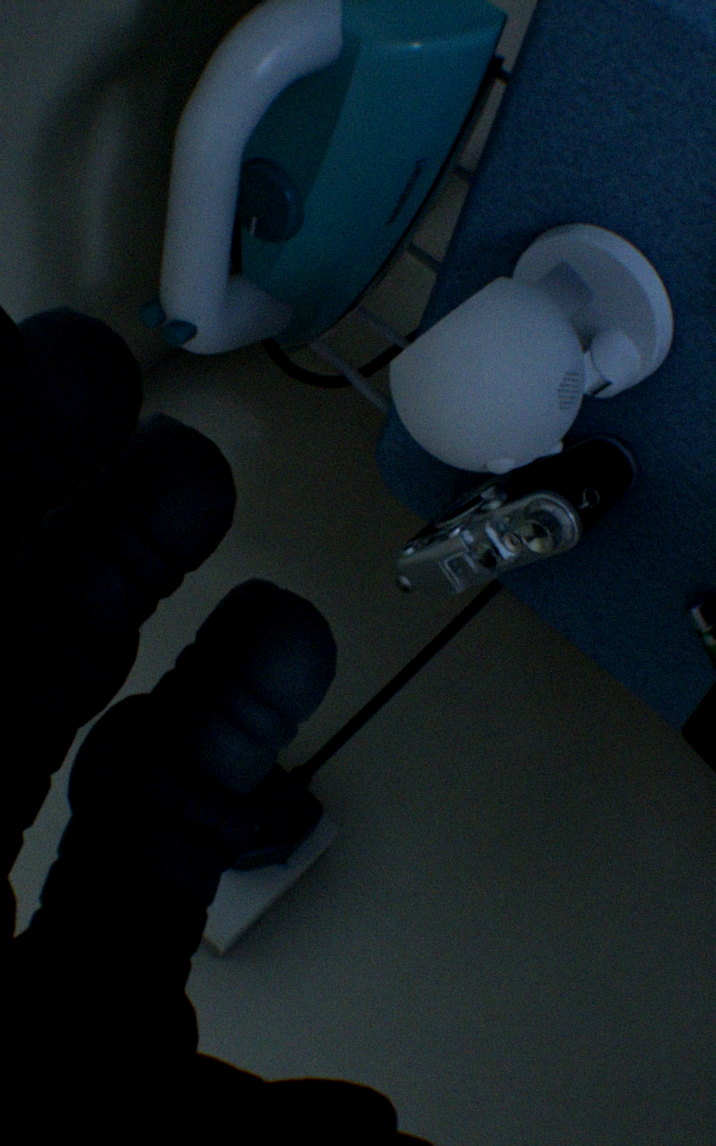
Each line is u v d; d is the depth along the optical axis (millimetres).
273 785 614
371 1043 608
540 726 739
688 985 661
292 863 618
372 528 797
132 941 106
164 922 108
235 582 751
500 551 578
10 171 574
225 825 116
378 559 784
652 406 551
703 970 668
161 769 111
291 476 807
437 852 678
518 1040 624
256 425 825
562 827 703
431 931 650
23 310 664
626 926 675
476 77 509
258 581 124
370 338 896
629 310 514
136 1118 92
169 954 108
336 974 625
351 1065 599
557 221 527
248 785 117
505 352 456
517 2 882
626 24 446
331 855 664
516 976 645
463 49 483
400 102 493
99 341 92
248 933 628
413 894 661
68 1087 94
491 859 682
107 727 120
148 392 822
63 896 108
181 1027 108
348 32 467
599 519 615
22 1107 94
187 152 474
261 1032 599
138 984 105
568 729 742
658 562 604
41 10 510
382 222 570
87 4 531
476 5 481
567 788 719
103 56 568
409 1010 622
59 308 99
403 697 731
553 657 770
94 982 103
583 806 714
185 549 109
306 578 764
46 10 513
